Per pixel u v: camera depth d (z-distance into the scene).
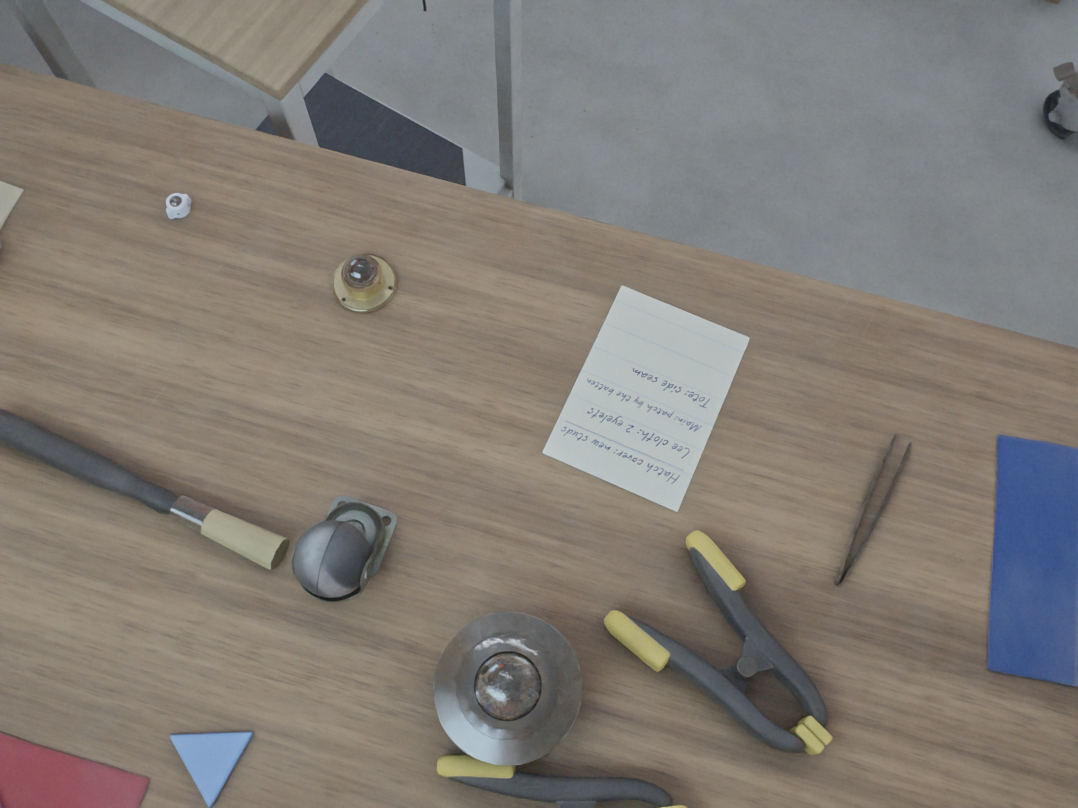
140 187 0.806
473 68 1.820
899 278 1.690
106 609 0.692
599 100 1.801
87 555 0.704
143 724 0.667
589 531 0.717
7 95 0.833
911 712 0.678
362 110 1.487
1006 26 1.874
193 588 0.698
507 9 1.215
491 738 0.622
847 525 0.722
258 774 0.657
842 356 0.766
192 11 0.897
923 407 0.753
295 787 0.655
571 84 1.812
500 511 0.720
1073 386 0.761
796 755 0.668
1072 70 1.734
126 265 0.782
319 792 0.654
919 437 0.745
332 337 0.764
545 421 0.744
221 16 0.896
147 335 0.762
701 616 0.698
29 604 0.692
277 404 0.745
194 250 0.787
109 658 0.681
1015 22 1.877
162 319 0.767
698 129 1.784
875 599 0.704
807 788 0.661
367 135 1.473
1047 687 0.685
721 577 0.685
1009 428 0.749
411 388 0.751
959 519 0.725
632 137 1.776
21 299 0.770
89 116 0.827
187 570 0.702
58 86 0.837
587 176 1.747
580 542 0.714
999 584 0.707
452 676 0.636
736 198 1.737
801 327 0.774
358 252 0.789
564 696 0.633
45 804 0.648
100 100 0.833
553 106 1.795
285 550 0.702
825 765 0.666
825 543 0.717
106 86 1.792
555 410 0.747
